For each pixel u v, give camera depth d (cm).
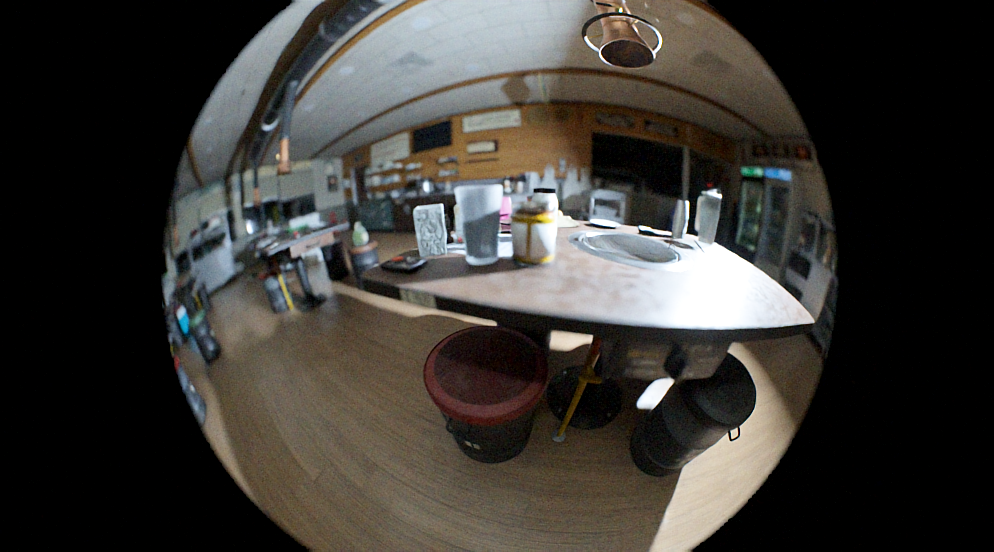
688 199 477.6
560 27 98.1
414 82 205.3
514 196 259.7
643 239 60.8
